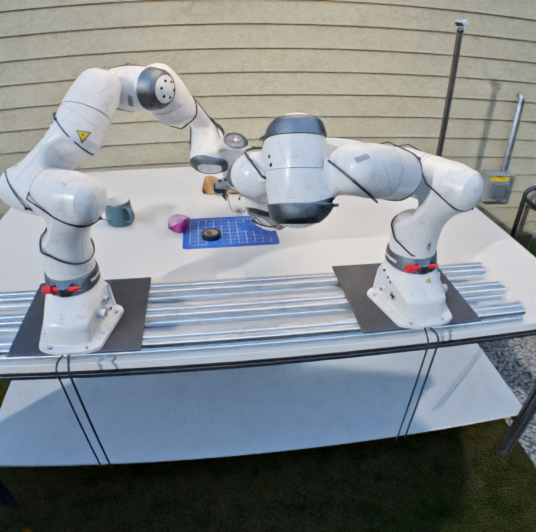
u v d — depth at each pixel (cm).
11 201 84.0
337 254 139.3
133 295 110.8
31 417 138.6
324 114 213.4
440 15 193.3
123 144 207.5
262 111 208.4
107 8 171.7
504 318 109.9
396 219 102.6
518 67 212.7
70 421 138.6
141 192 179.4
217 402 149.3
